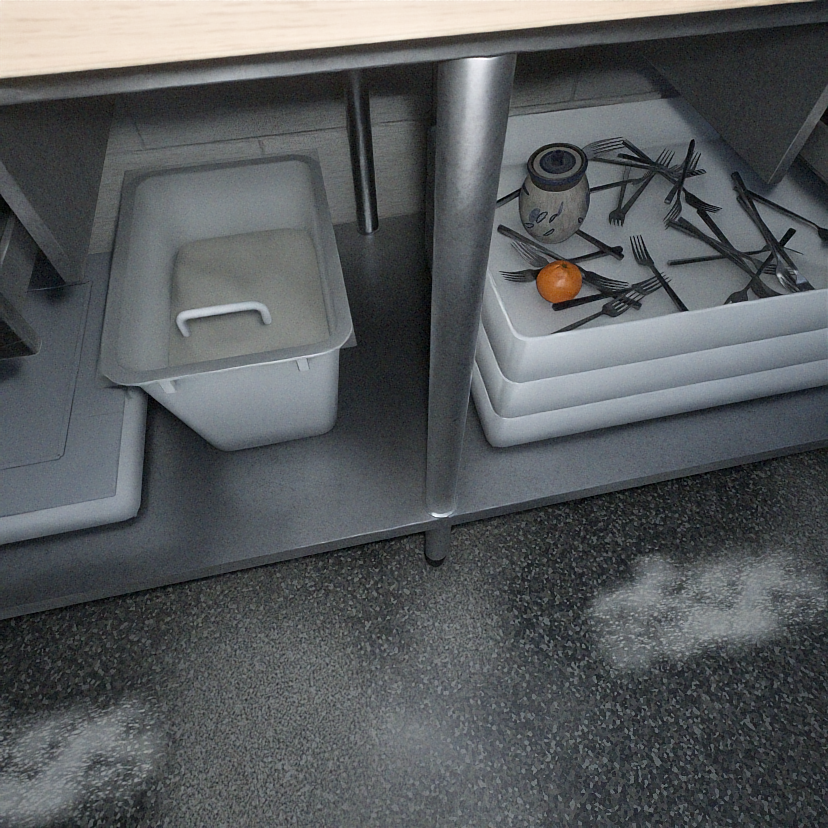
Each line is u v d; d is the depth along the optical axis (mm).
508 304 732
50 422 712
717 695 845
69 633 893
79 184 388
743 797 773
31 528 690
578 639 890
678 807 766
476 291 397
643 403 772
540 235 771
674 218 820
